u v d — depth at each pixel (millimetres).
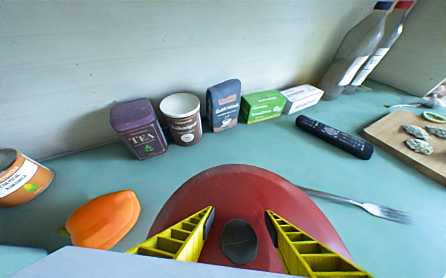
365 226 244
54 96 268
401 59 559
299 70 492
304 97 448
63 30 218
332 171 318
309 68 505
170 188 289
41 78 244
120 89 306
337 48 493
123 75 290
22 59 221
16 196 251
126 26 243
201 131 383
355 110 482
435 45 484
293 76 500
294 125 427
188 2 254
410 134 377
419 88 539
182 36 285
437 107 484
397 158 344
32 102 261
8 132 278
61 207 263
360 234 235
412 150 339
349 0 382
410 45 531
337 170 320
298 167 325
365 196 279
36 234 233
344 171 318
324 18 389
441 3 454
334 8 381
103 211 195
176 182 298
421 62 519
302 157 344
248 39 344
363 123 435
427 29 490
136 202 235
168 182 298
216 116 354
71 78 260
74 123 315
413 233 237
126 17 235
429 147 335
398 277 200
